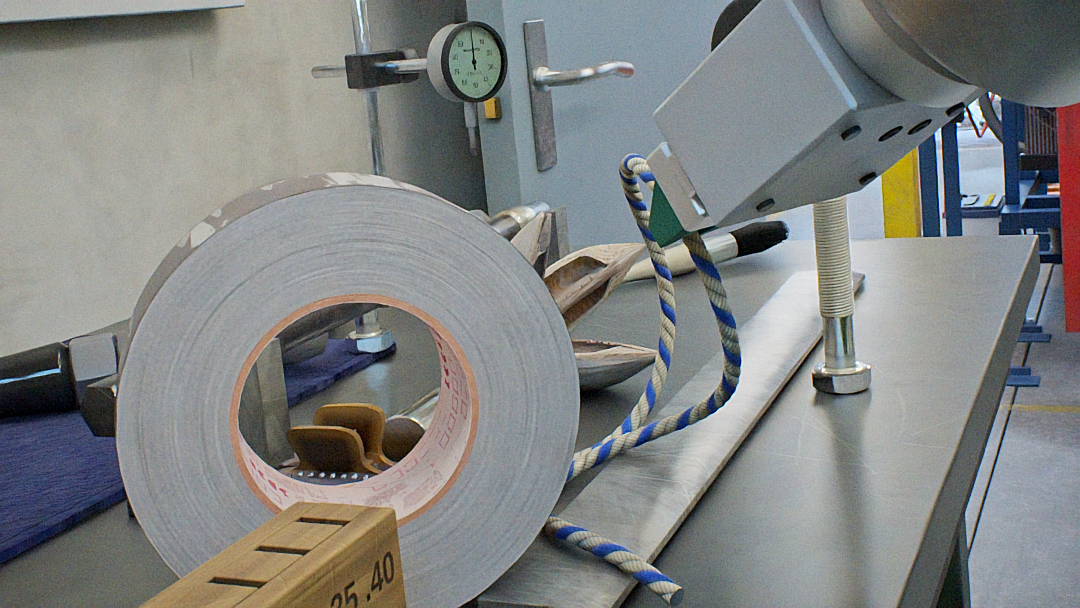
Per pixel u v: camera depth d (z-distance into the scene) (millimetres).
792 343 712
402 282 428
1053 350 3859
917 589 457
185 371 416
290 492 456
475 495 442
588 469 563
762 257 984
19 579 524
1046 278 4714
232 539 426
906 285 850
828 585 444
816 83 396
